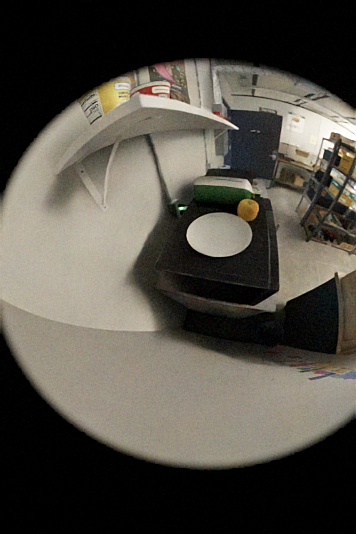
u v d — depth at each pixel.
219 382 0.194
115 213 0.297
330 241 1.626
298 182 2.426
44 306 0.106
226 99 0.728
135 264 0.443
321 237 1.612
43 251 0.109
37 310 0.084
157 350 0.325
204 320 1.321
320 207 1.514
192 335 0.920
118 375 0.113
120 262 0.364
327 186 1.166
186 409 0.085
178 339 0.613
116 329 0.351
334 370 0.160
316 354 0.441
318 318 0.642
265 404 0.100
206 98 0.368
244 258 0.344
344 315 0.419
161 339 0.494
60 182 0.098
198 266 0.341
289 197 2.516
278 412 0.069
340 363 0.197
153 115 0.063
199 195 0.445
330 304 0.563
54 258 0.140
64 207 0.136
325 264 1.531
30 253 0.075
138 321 0.490
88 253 0.237
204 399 0.119
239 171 0.566
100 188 0.214
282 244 1.774
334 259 1.557
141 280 0.494
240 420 0.065
